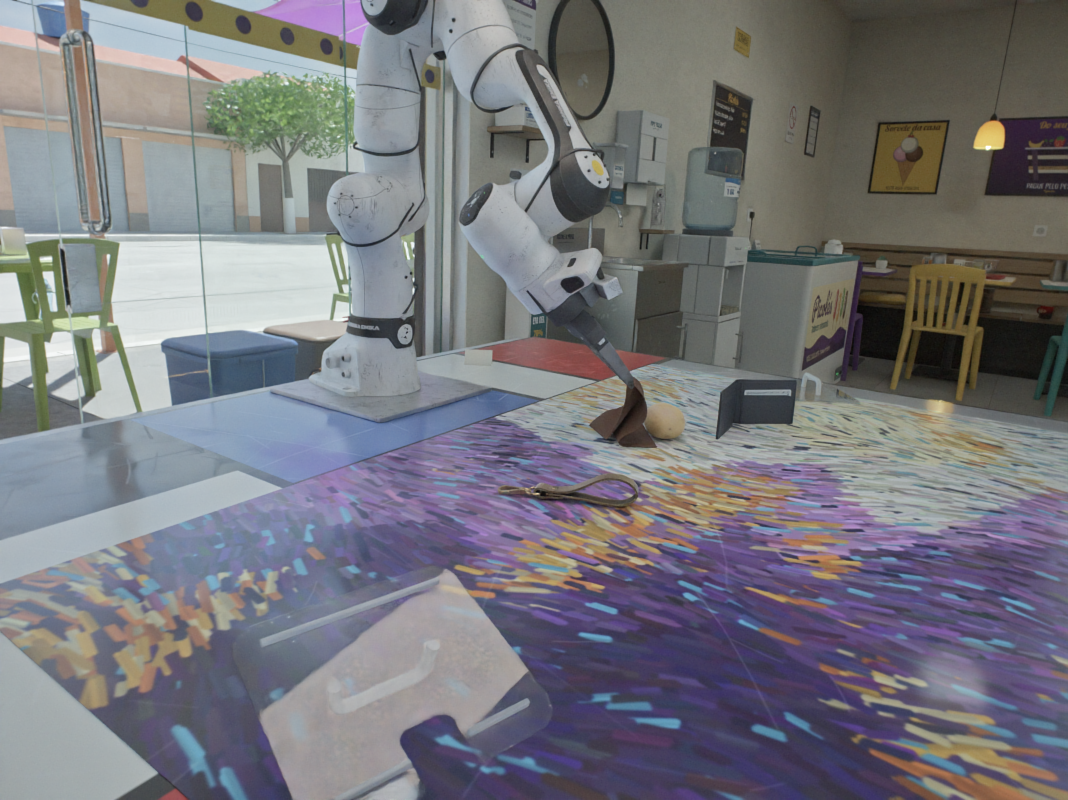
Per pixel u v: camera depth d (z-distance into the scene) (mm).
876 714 510
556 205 962
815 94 5386
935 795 439
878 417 1310
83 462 927
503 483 914
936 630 620
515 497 870
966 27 5441
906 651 587
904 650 589
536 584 668
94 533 734
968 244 5681
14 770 429
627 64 3068
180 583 644
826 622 625
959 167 5625
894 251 5941
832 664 566
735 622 619
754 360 3792
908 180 5841
